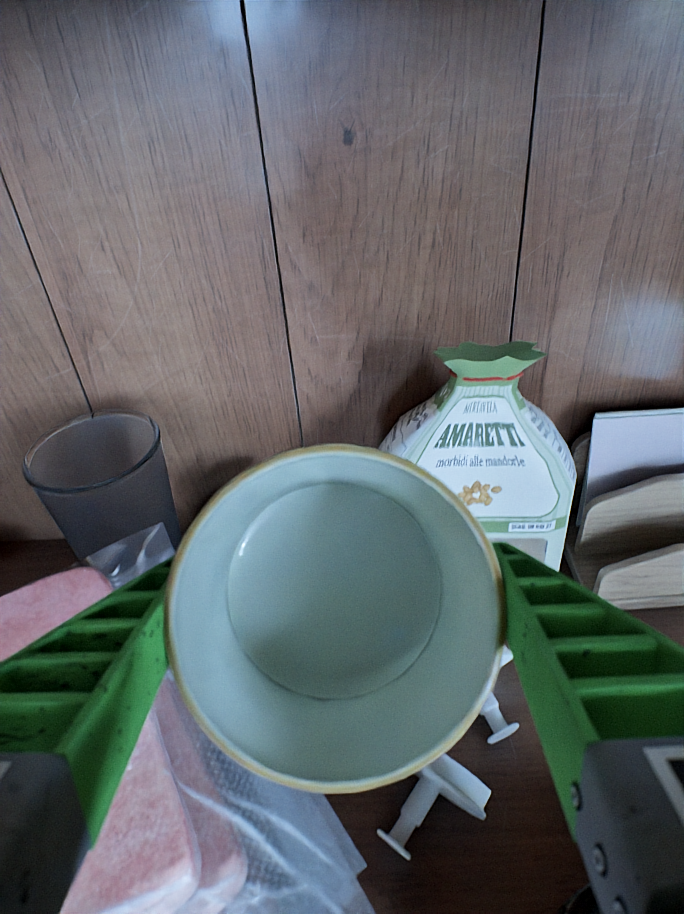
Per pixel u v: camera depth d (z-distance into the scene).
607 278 0.402
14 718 0.104
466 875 0.319
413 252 0.389
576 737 0.091
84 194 0.362
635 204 0.372
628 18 0.312
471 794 0.327
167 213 0.370
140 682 0.120
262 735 0.143
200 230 0.377
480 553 0.141
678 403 0.467
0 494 0.510
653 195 0.369
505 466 0.368
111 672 0.110
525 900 0.308
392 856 0.329
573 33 0.316
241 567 0.197
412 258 0.392
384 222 0.377
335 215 0.374
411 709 0.152
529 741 0.374
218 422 0.469
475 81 0.330
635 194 0.369
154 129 0.341
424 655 0.173
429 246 0.387
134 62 0.320
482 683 0.135
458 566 0.155
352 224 0.377
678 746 0.084
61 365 0.434
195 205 0.368
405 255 0.390
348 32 0.314
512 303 0.413
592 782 0.084
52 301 0.404
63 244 0.380
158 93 0.330
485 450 0.368
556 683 0.101
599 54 0.322
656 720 0.101
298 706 0.165
